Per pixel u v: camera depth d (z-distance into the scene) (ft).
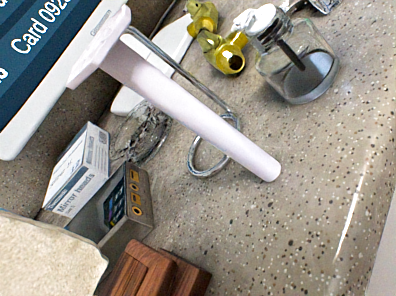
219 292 0.637
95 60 0.404
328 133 0.665
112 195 0.978
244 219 0.695
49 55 1.346
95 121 1.916
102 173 1.308
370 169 0.574
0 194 1.634
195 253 0.743
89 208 1.047
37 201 1.731
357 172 0.576
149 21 2.121
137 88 0.493
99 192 1.061
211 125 0.570
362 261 0.543
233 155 0.626
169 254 0.737
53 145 1.772
